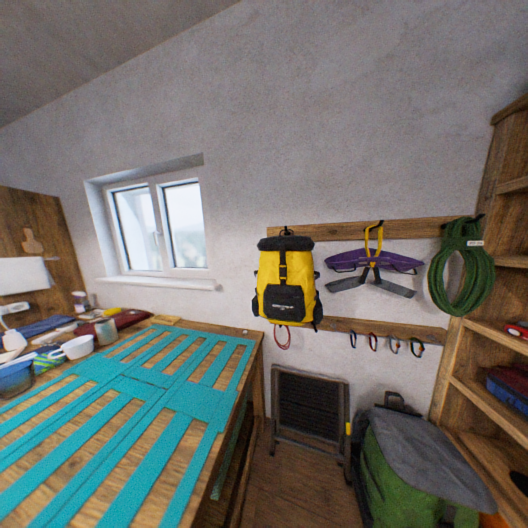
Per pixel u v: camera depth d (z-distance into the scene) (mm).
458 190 458
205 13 541
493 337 410
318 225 565
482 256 406
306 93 515
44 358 564
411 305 554
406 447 429
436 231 473
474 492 353
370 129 487
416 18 414
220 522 469
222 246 727
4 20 547
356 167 518
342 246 579
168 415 381
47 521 233
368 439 527
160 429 352
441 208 478
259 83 548
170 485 268
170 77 634
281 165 582
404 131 466
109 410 393
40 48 625
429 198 481
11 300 831
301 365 737
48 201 953
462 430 551
